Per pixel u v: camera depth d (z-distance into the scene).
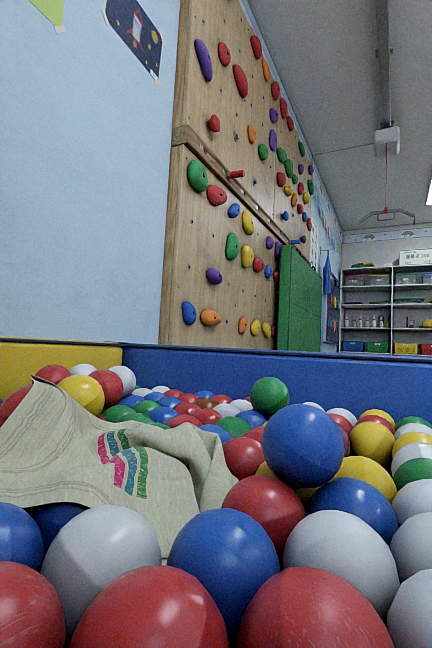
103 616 0.149
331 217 5.235
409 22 2.336
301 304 2.761
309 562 0.215
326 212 4.859
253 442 0.427
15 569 0.167
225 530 0.216
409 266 5.467
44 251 0.966
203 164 1.613
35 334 0.945
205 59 1.554
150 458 0.346
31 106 0.925
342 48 2.568
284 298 2.458
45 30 0.957
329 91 3.002
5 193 0.867
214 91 1.702
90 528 0.212
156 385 1.062
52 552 0.209
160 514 0.302
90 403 0.487
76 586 0.191
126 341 1.267
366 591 0.200
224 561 0.202
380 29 2.293
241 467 0.398
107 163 1.173
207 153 1.605
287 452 0.296
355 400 0.812
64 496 0.262
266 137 2.387
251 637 0.157
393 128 3.199
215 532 0.216
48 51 0.967
